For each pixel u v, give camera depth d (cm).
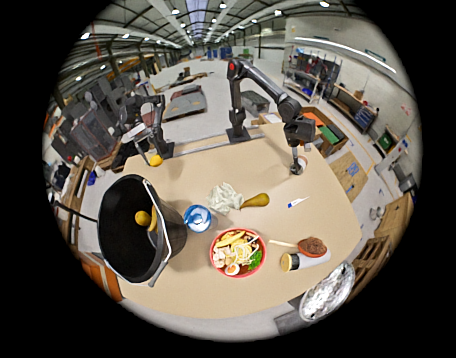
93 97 115.2
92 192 107.8
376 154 140.1
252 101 213.0
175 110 248.8
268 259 27.7
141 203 32.6
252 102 213.8
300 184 47.6
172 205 43.6
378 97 114.2
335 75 258.2
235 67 34.0
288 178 50.5
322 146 152.2
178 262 26.4
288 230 34.6
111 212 19.4
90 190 109.2
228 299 16.0
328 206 37.4
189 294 16.2
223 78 472.9
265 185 49.3
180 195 47.1
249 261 22.5
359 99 173.3
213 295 17.2
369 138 182.9
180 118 249.0
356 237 20.8
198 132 208.7
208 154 62.8
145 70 1086.3
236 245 27.1
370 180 104.7
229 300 15.6
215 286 20.5
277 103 31.3
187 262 27.1
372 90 128.3
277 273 22.8
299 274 20.1
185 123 232.6
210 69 719.1
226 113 247.5
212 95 326.7
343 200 36.9
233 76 38.1
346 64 183.7
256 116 229.2
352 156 142.6
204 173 54.9
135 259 14.7
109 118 181.2
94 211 82.8
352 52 129.5
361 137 186.3
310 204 40.3
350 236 23.0
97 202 97.6
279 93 30.0
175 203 44.4
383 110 109.3
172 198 45.9
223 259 23.1
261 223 38.2
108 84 138.7
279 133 71.8
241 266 22.5
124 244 16.8
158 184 50.5
